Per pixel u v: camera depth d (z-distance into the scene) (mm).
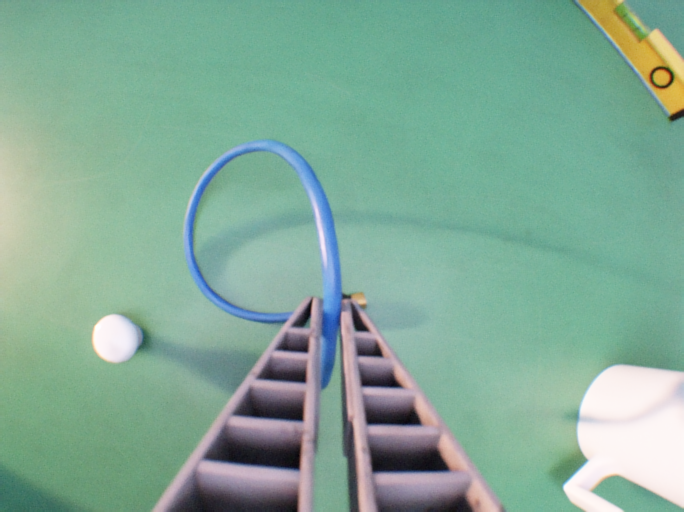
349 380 92
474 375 260
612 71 326
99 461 220
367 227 267
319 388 88
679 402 186
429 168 280
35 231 237
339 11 293
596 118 311
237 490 63
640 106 324
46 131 249
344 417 90
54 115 251
